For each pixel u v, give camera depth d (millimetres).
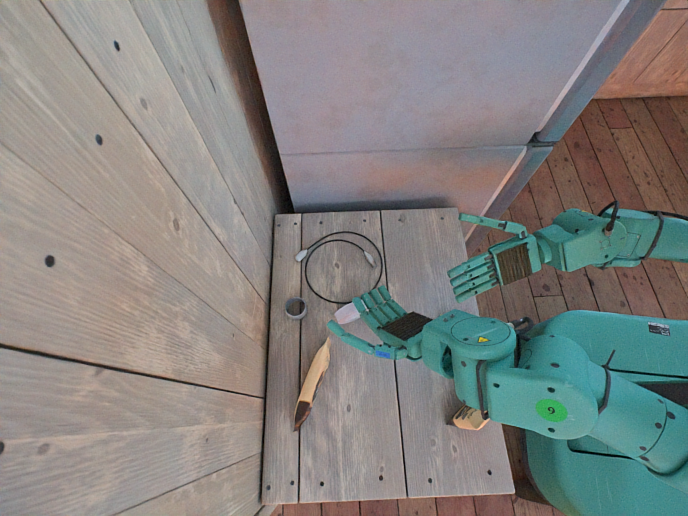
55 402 200
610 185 1567
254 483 608
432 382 705
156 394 307
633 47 1482
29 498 182
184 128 386
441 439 663
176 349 347
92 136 240
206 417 413
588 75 579
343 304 774
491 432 667
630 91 1747
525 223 1492
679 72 1604
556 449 821
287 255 825
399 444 661
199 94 432
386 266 811
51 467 196
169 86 355
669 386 695
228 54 557
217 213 480
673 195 1542
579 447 825
